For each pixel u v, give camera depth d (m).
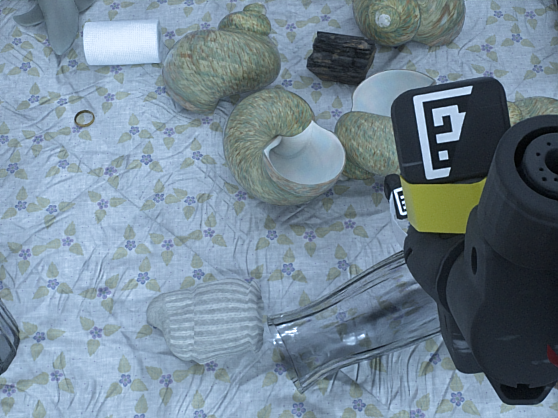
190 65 0.819
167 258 0.778
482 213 0.315
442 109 0.407
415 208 0.413
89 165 0.835
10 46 0.920
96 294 0.762
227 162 0.790
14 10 0.948
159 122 0.861
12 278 0.771
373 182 0.818
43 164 0.837
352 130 0.763
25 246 0.788
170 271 0.771
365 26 0.886
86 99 0.879
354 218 0.797
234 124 0.780
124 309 0.753
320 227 0.793
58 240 0.790
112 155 0.840
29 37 0.927
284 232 0.791
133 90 0.884
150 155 0.840
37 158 0.841
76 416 0.703
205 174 0.826
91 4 0.948
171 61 0.837
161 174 0.830
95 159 0.838
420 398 0.704
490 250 0.328
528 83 0.880
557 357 0.335
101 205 0.810
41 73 0.900
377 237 0.786
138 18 0.939
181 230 0.793
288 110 0.780
